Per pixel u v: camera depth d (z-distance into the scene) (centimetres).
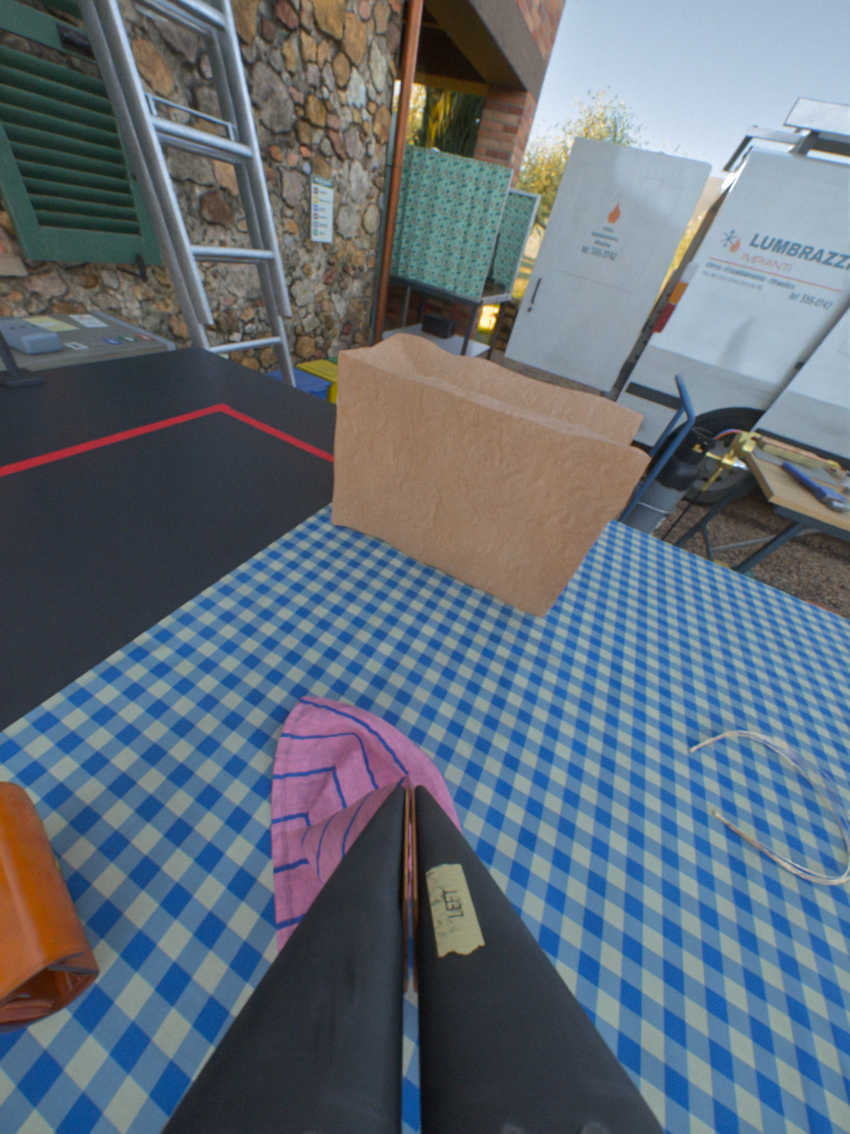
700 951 29.8
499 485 43.1
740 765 42.7
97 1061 21.0
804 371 231.6
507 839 32.8
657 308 384.0
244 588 46.9
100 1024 21.9
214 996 23.5
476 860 10.2
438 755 36.9
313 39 180.3
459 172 306.5
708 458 290.5
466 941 7.5
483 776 36.3
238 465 66.3
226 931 25.6
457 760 36.9
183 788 30.9
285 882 27.9
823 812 40.5
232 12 147.8
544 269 274.6
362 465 50.4
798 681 54.5
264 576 49.0
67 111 114.6
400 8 213.6
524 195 397.7
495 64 337.5
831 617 68.5
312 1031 5.9
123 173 131.7
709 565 73.2
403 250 353.3
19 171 113.0
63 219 124.6
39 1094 19.9
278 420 81.7
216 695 36.8
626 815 36.3
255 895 27.1
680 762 41.5
